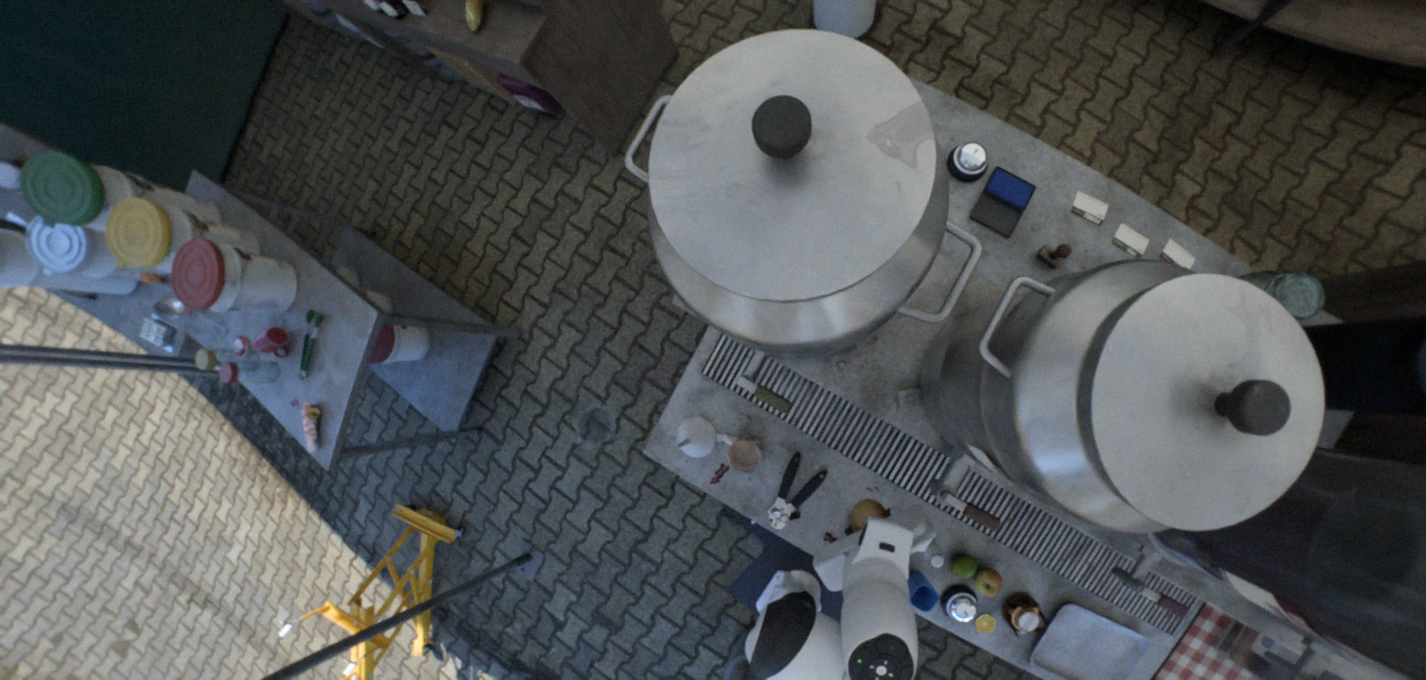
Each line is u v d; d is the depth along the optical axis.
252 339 1.303
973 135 0.885
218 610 2.431
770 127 0.238
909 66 1.723
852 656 0.372
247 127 2.357
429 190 2.084
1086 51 1.609
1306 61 1.471
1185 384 0.251
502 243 2.009
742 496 1.045
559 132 1.963
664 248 0.341
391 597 1.717
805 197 0.268
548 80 1.343
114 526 2.571
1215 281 0.256
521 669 2.024
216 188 1.337
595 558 1.944
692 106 0.285
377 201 2.152
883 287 0.313
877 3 1.732
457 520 2.065
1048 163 0.862
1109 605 0.917
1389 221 1.433
